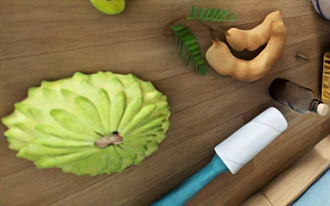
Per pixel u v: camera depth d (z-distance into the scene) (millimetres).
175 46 190
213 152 260
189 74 207
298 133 391
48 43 135
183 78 204
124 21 158
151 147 178
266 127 265
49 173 156
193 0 188
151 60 180
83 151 136
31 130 127
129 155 157
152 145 177
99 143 139
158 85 190
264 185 365
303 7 293
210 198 282
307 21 308
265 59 240
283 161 384
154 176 215
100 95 142
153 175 214
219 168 237
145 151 174
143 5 164
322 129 457
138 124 155
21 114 128
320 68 374
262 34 235
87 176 173
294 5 279
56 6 132
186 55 190
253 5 234
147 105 166
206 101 230
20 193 148
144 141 162
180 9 183
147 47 174
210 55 200
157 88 190
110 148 146
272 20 242
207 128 243
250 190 340
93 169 157
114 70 164
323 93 383
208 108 235
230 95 251
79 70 149
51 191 160
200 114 230
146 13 167
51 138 129
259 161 333
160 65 186
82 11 141
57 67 141
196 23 196
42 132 128
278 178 377
